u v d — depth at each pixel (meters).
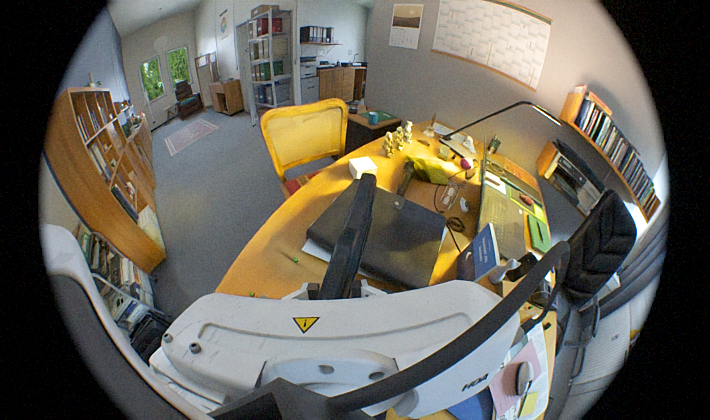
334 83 2.956
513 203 0.650
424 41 1.035
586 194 0.445
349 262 0.150
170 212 1.299
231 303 0.087
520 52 0.568
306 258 0.449
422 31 0.985
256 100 2.368
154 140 2.654
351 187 0.553
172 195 1.467
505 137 0.997
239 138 2.409
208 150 2.162
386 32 1.191
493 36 0.640
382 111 1.707
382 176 0.714
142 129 1.681
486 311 0.064
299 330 0.072
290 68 2.055
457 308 0.078
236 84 2.837
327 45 2.868
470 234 0.535
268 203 1.532
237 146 2.231
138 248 0.669
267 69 1.925
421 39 1.039
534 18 0.309
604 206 0.311
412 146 0.926
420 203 0.623
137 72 1.654
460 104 1.150
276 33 1.562
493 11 0.500
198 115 3.556
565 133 0.585
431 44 1.014
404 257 0.396
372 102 1.782
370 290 0.129
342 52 3.315
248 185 1.676
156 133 3.005
